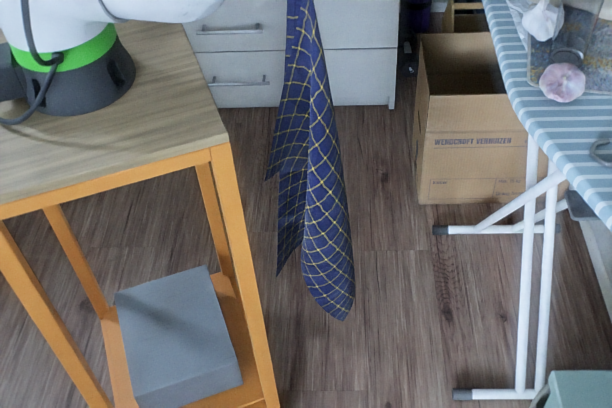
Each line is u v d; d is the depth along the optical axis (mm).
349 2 1942
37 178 821
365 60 2090
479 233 1881
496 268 1797
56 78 866
